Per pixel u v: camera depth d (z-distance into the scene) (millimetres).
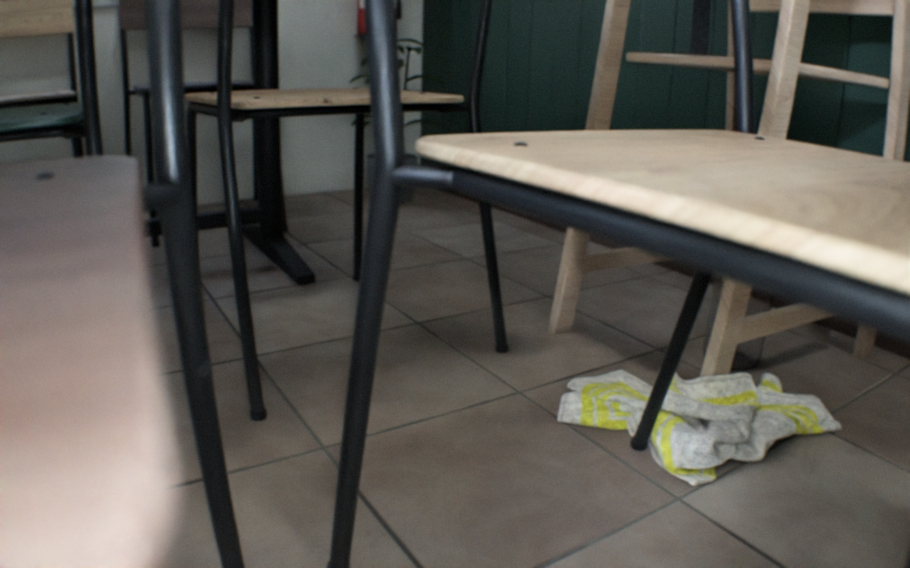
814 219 252
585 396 1003
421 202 2439
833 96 1255
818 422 951
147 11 358
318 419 958
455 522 750
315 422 950
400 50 2360
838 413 999
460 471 848
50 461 83
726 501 788
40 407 96
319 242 1884
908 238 231
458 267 1687
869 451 891
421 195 2565
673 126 1637
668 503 789
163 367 1094
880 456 876
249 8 2123
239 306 922
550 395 1052
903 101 1015
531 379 1105
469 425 958
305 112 1013
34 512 72
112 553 69
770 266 255
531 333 1292
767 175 364
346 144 2592
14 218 218
